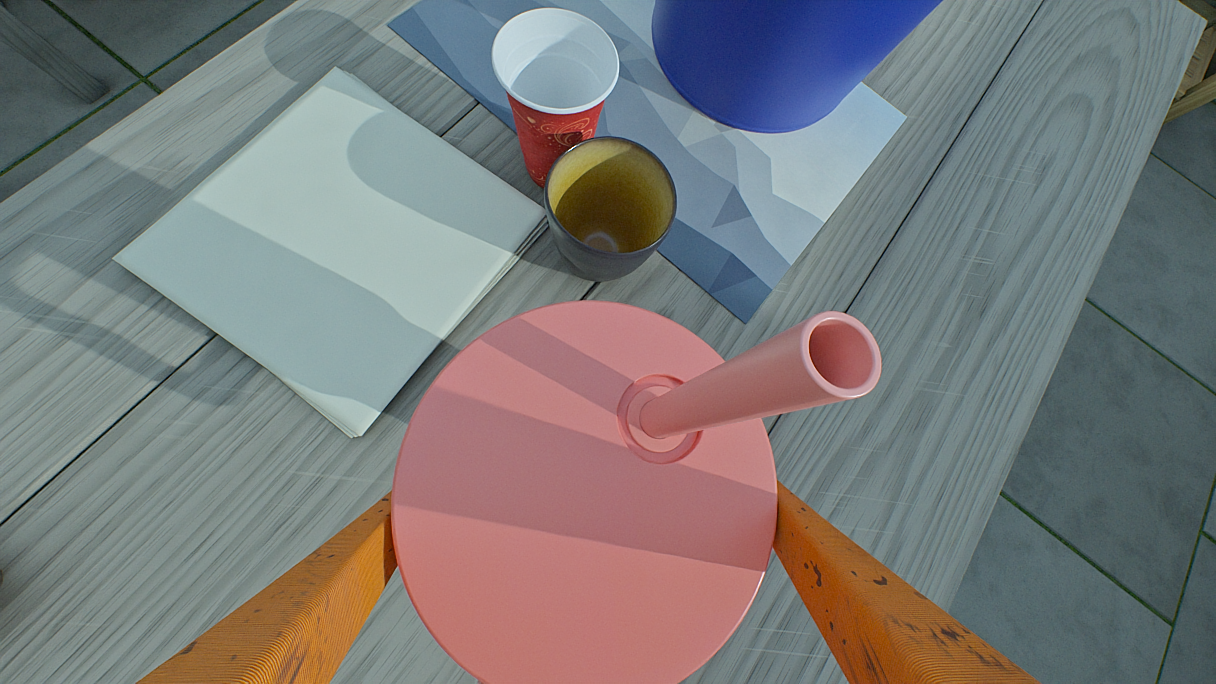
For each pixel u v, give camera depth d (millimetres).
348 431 296
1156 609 1158
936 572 329
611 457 95
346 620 74
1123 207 441
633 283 355
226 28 1225
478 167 352
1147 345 1363
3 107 1097
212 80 352
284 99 356
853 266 385
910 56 455
